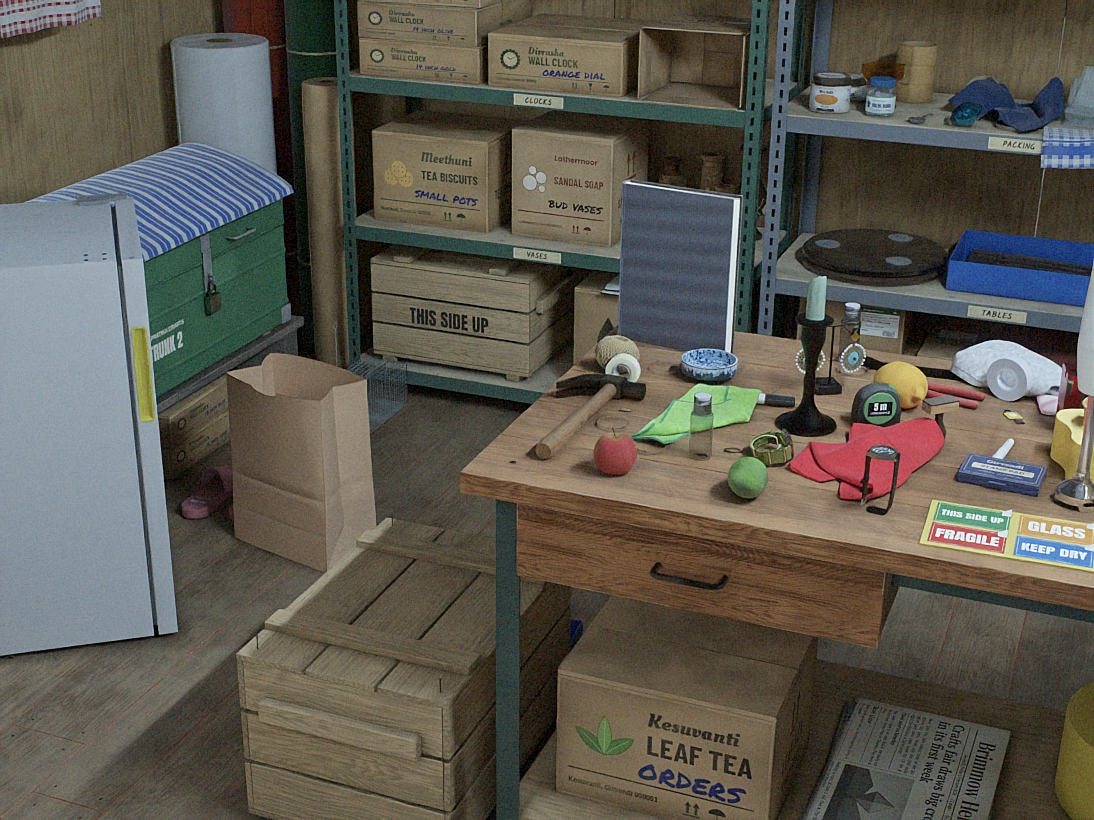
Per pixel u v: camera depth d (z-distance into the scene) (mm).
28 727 3057
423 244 4402
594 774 2551
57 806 2830
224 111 4432
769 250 4023
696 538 2195
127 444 3170
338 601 2823
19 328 3020
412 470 4170
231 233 4104
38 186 4113
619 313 2796
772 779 2432
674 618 2652
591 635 2598
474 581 2897
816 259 4062
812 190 4384
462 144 4324
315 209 4549
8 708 3117
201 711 3114
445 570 2934
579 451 2353
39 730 3048
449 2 4146
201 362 4069
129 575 3281
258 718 2693
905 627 3443
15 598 3229
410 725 2569
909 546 2080
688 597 2235
